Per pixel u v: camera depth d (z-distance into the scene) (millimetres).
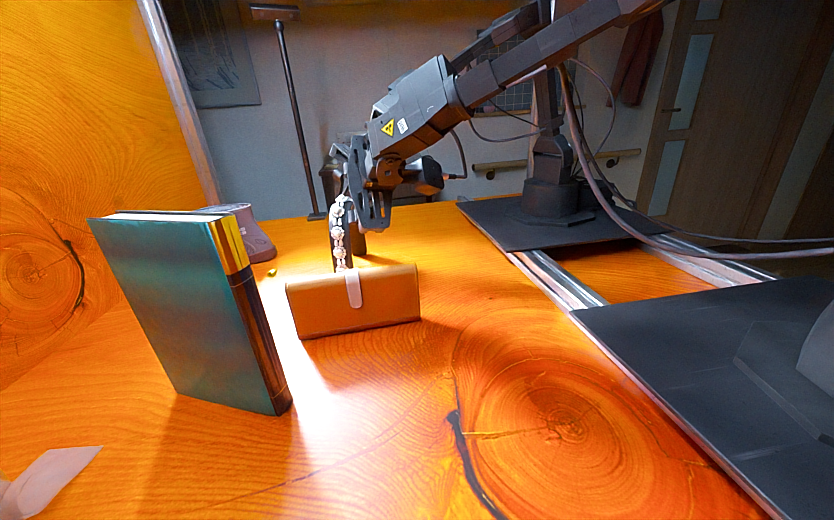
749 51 1802
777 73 1873
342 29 1443
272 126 1566
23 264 472
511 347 433
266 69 1468
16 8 506
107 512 280
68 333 525
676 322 386
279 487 289
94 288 582
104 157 639
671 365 326
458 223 918
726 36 1754
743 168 2101
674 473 275
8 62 485
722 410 276
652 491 264
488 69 280
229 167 1616
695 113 1906
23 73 505
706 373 314
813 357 284
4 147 466
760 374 297
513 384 376
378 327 496
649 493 263
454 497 271
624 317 402
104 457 328
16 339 451
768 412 272
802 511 207
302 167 1661
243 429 347
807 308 392
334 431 336
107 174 641
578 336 443
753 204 2193
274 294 616
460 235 830
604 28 259
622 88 1649
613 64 1650
